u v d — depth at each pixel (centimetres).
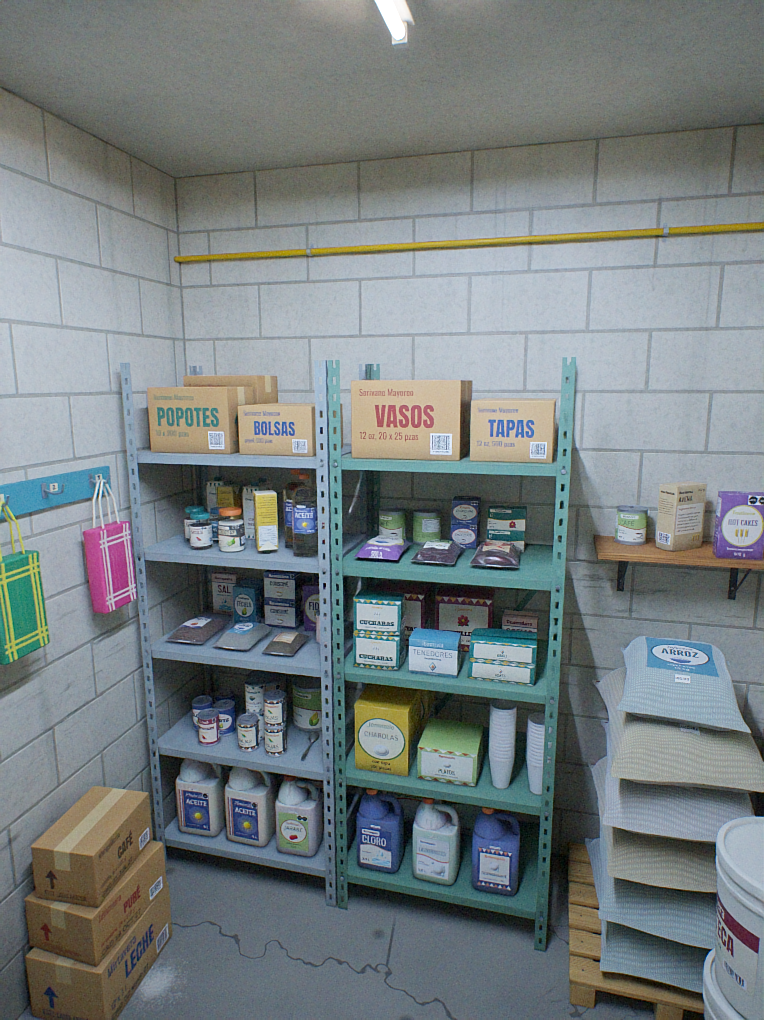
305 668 220.7
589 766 241.9
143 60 159.6
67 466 203.2
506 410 193.4
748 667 229.1
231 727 251.2
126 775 239.2
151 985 204.8
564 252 220.1
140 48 153.8
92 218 208.7
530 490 237.5
